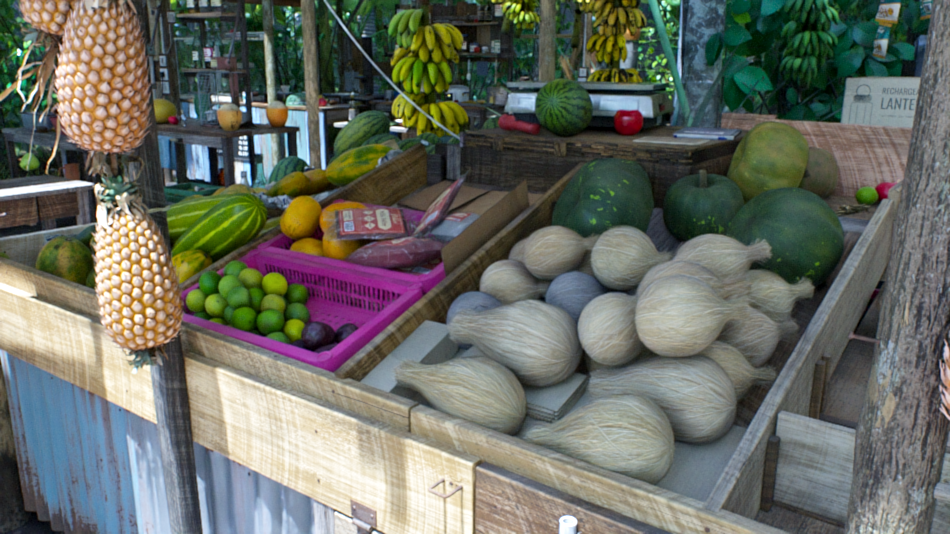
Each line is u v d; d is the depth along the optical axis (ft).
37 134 19.657
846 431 3.273
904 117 6.669
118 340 4.229
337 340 4.782
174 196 17.103
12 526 7.177
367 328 4.621
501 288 4.874
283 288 5.268
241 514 4.967
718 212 5.421
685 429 3.497
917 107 2.087
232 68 16.166
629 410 3.317
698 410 3.438
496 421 3.697
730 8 14.663
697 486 3.453
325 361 4.367
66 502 6.635
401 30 10.872
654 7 13.838
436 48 10.984
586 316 3.848
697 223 5.466
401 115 11.265
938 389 2.162
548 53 13.803
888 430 2.236
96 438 6.000
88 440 6.157
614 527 3.124
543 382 3.957
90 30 3.784
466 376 3.782
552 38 13.761
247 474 4.889
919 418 2.188
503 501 3.458
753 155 5.789
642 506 3.124
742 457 3.211
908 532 2.278
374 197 7.004
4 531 7.144
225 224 5.798
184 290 5.490
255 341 4.685
